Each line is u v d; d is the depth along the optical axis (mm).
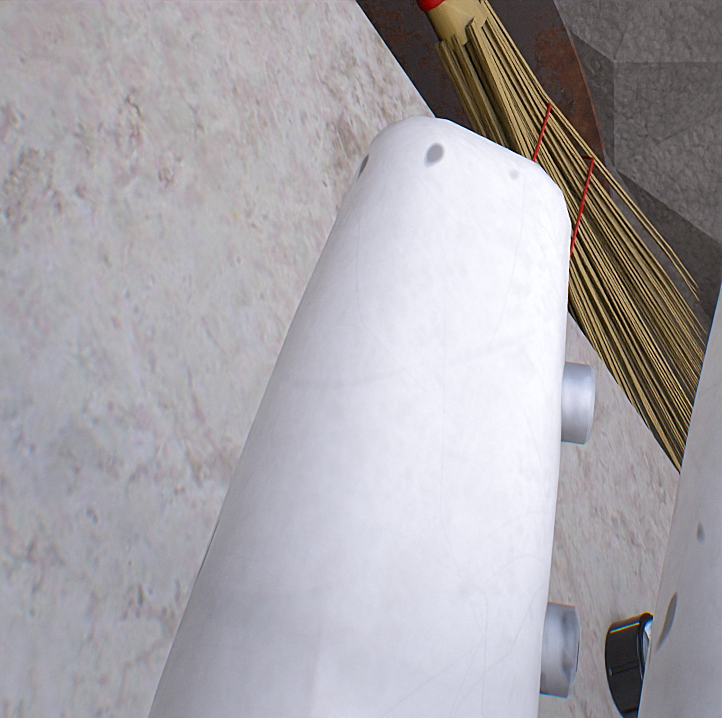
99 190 313
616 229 1102
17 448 267
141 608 282
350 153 422
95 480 283
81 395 287
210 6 379
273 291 361
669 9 1413
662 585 51
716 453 51
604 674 458
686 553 50
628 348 1087
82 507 277
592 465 505
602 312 1019
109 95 328
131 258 316
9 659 250
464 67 984
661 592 51
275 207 375
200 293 334
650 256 1155
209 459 317
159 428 305
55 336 286
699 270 1642
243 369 339
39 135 302
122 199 320
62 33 320
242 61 385
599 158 1248
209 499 312
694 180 1556
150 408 305
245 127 375
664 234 1624
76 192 306
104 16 336
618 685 456
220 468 319
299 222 383
